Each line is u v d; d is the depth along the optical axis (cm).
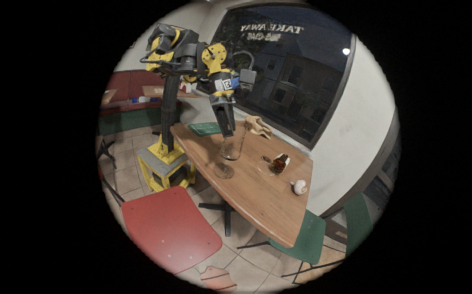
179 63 19.1
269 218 24.1
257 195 30.0
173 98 47.9
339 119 64.0
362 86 45.3
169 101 46.0
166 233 26.3
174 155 62.8
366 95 45.3
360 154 57.3
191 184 98.5
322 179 79.7
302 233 45.9
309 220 55.6
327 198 78.4
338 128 65.9
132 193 55.3
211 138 48.3
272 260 54.6
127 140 95.4
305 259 29.8
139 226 20.7
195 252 25.2
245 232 75.3
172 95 46.1
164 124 52.0
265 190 32.8
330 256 51.6
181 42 29.0
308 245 38.3
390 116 32.6
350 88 52.5
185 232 31.2
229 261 48.3
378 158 45.8
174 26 87.2
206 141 44.7
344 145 65.1
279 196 32.2
